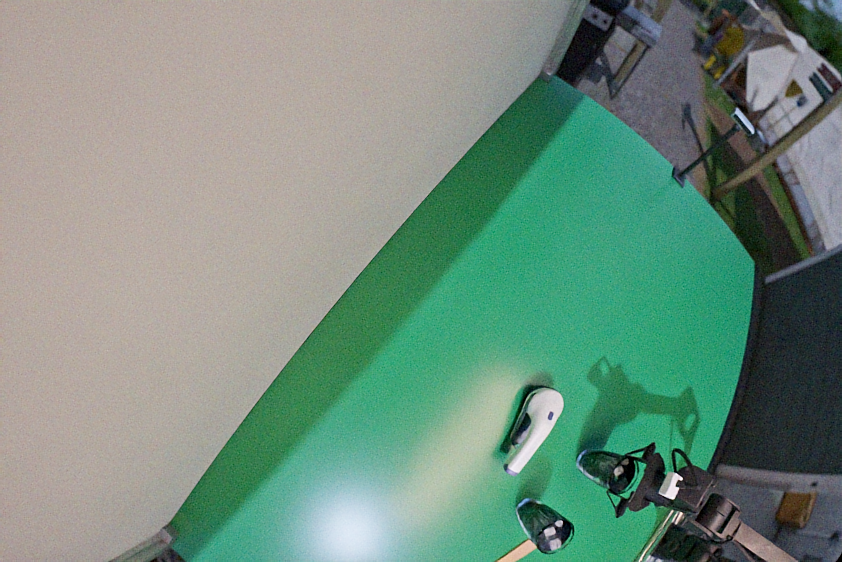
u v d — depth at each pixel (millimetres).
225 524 456
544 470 537
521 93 840
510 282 657
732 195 2016
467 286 650
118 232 129
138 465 246
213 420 406
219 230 219
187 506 455
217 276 249
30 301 79
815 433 511
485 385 591
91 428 153
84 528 142
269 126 197
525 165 754
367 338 608
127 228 135
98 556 169
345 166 330
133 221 137
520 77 701
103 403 164
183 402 297
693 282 687
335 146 288
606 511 498
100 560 174
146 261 163
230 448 518
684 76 2657
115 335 159
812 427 563
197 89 126
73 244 100
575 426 567
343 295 631
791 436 717
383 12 198
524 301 646
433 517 502
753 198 2072
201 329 267
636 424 566
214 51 117
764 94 2163
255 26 126
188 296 224
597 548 464
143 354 198
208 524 448
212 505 467
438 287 646
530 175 745
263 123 190
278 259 331
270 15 128
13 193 52
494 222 698
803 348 951
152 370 218
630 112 2144
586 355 615
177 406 287
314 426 550
